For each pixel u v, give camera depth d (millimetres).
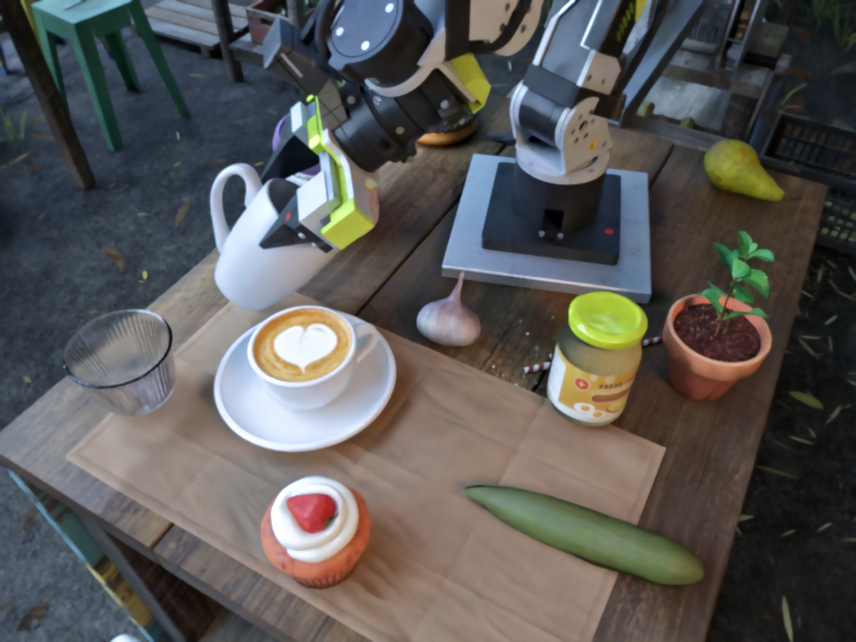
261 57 2691
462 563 513
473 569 509
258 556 516
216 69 2928
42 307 1957
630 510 542
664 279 726
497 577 505
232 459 573
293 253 577
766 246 762
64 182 2370
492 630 480
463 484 558
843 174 2256
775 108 2720
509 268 711
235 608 505
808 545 1474
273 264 584
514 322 682
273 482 559
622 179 819
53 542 1474
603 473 565
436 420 599
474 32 484
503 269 710
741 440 588
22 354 1837
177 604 817
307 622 484
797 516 1520
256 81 2857
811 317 1937
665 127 1075
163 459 573
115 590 784
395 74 473
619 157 881
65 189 2342
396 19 444
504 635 477
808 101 2738
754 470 1600
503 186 783
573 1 612
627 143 903
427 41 474
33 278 2039
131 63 2700
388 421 598
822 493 1559
